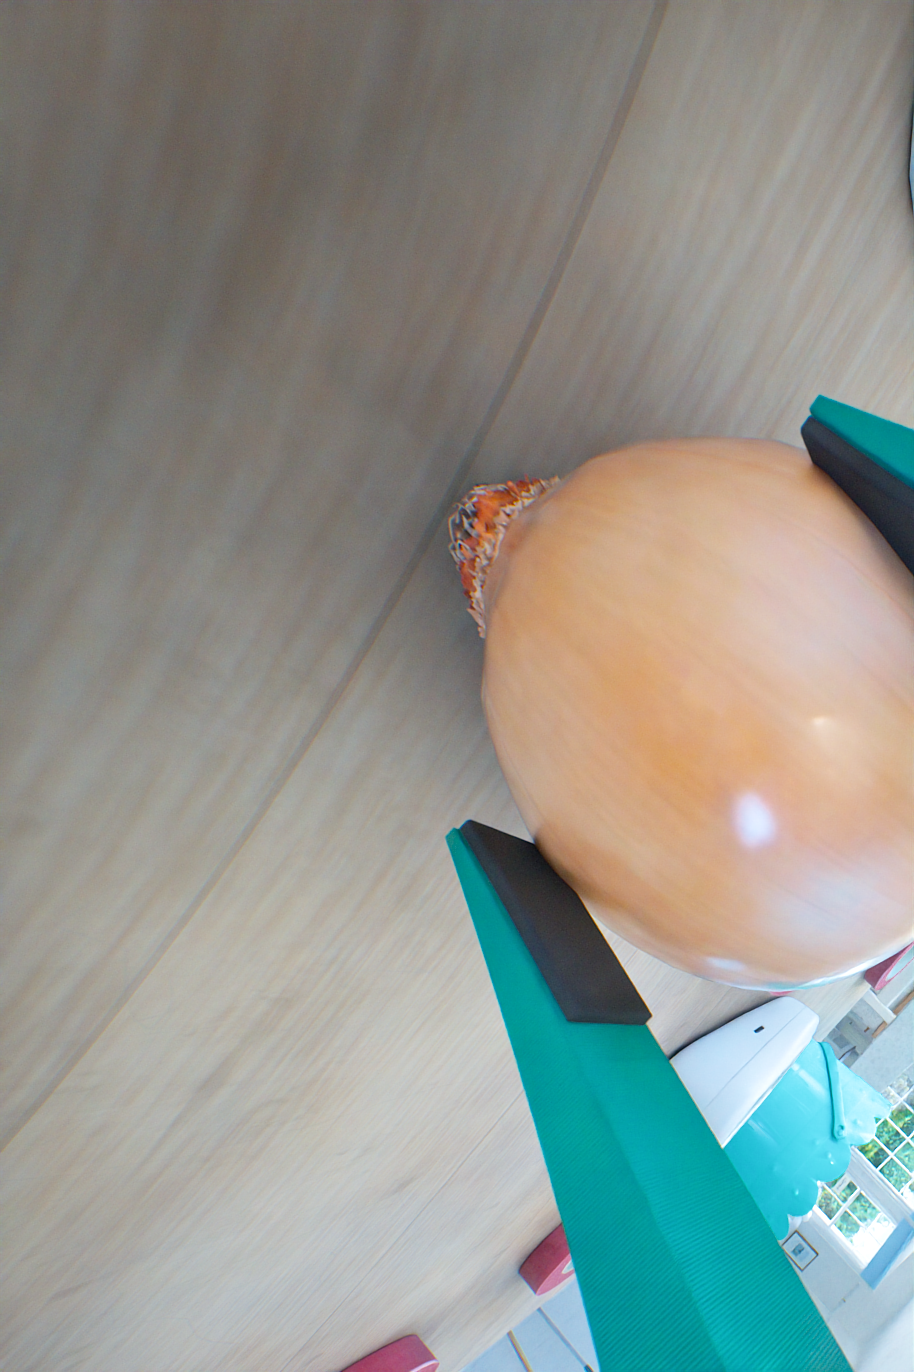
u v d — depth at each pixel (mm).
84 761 59
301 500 56
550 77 52
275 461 54
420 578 65
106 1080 83
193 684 60
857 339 84
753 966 68
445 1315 290
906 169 76
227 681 61
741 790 50
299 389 52
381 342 54
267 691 63
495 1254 277
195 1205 111
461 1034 129
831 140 68
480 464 63
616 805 52
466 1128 163
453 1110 150
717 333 71
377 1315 221
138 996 77
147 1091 88
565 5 51
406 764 78
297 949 86
